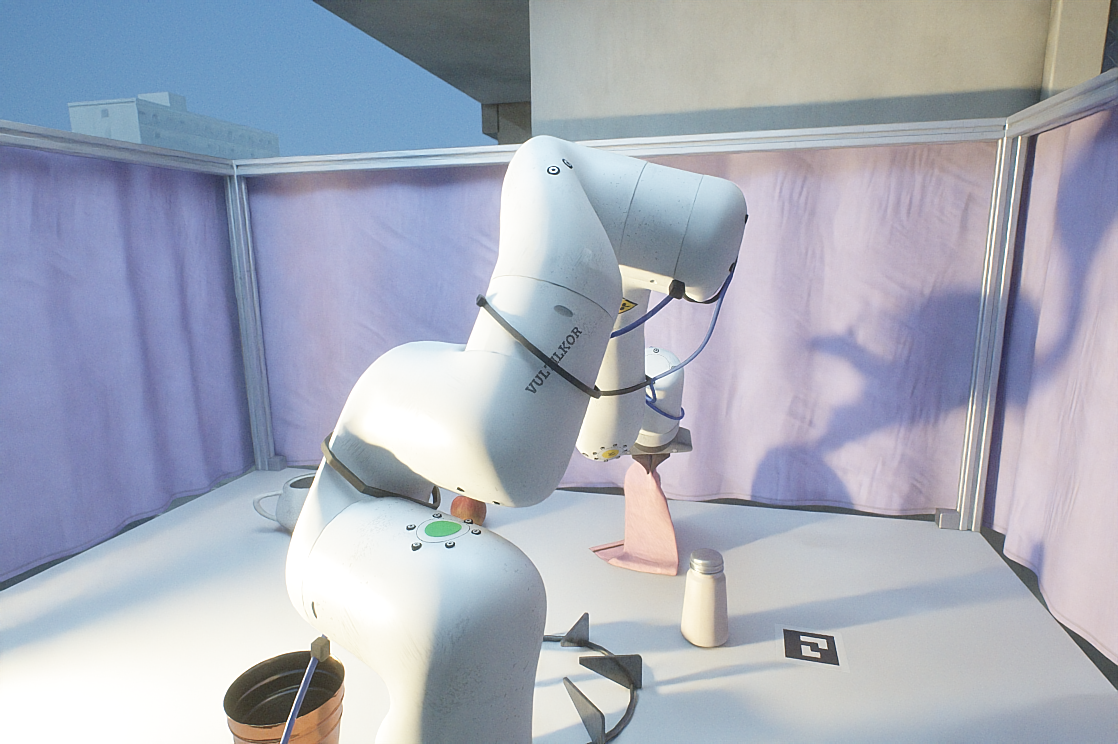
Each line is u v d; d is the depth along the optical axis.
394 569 0.339
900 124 0.969
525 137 5.036
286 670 0.554
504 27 3.309
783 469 1.159
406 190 1.234
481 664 0.320
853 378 1.106
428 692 0.316
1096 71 1.013
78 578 0.941
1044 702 0.662
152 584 0.921
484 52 3.727
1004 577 0.910
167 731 0.638
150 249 1.150
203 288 1.259
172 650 0.768
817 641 0.768
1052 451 0.883
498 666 0.327
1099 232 0.785
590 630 0.797
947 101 1.096
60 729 0.642
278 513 1.062
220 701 0.679
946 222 1.030
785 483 1.163
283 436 1.413
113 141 1.017
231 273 1.344
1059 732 0.621
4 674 0.728
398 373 0.400
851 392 1.112
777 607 0.842
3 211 0.910
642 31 1.185
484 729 0.335
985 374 1.011
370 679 0.711
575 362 0.371
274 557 0.997
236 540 1.058
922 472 1.112
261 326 1.370
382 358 0.422
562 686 0.696
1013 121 0.914
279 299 1.362
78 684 0.709
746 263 1.114
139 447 1.131
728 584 0.900
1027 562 0.936
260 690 0.540
